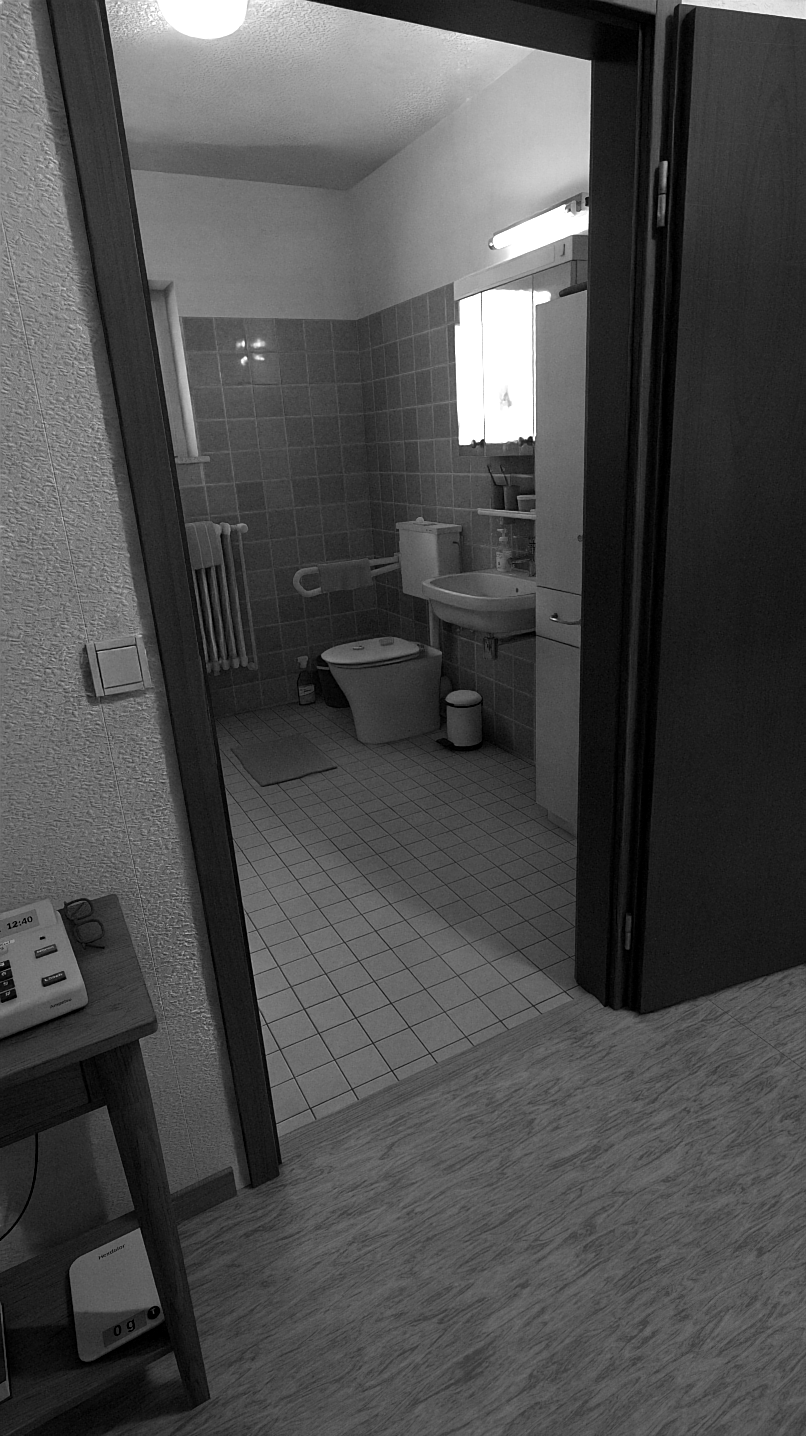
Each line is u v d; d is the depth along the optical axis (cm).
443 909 238.1
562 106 247.2
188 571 115.5
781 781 180.0
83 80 91.7
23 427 99.7
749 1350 120.3
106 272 98.1
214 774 123.7
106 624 111.1
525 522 308.5
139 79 256.7
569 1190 147.4
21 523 102.5
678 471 146.4
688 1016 189.1
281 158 333.6
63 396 100.9
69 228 96.3
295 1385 119.2
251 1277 135.2
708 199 132.2
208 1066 140.2
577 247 234.3
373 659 350.1
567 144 248.7
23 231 94.1
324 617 436.1
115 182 95.9
